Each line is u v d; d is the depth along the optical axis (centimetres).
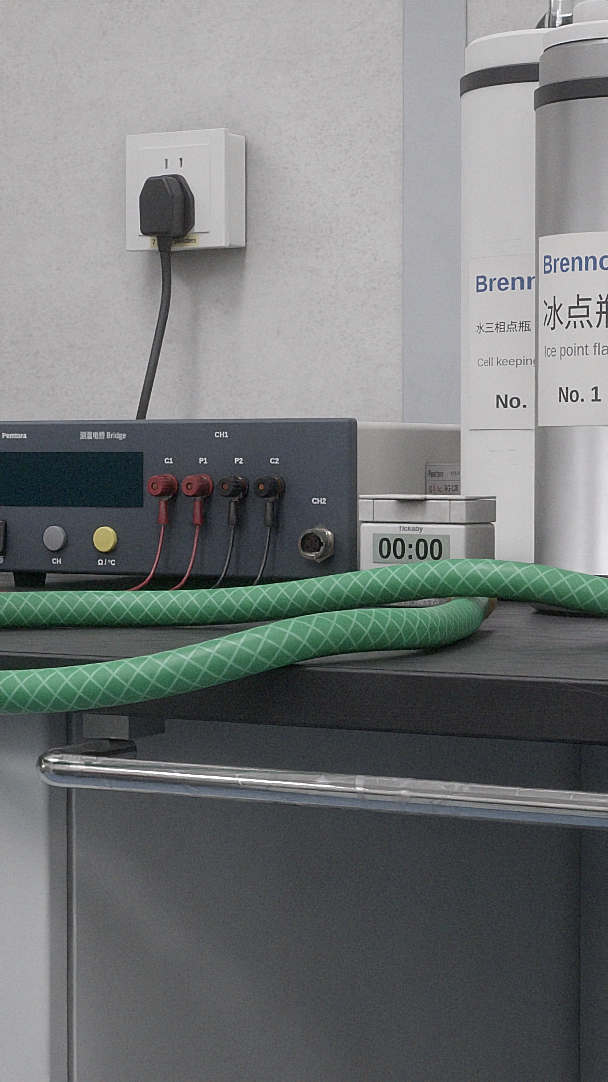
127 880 112.9
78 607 117.2
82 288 185.8
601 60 124.3
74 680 96.1
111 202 184.3
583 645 106.9
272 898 124.9
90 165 185.1
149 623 117.6
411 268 171.8
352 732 132.4
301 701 96.8
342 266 174.7
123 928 112.6
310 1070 128.8
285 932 126.2
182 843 117.1
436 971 142.1
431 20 170.5
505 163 139.2
